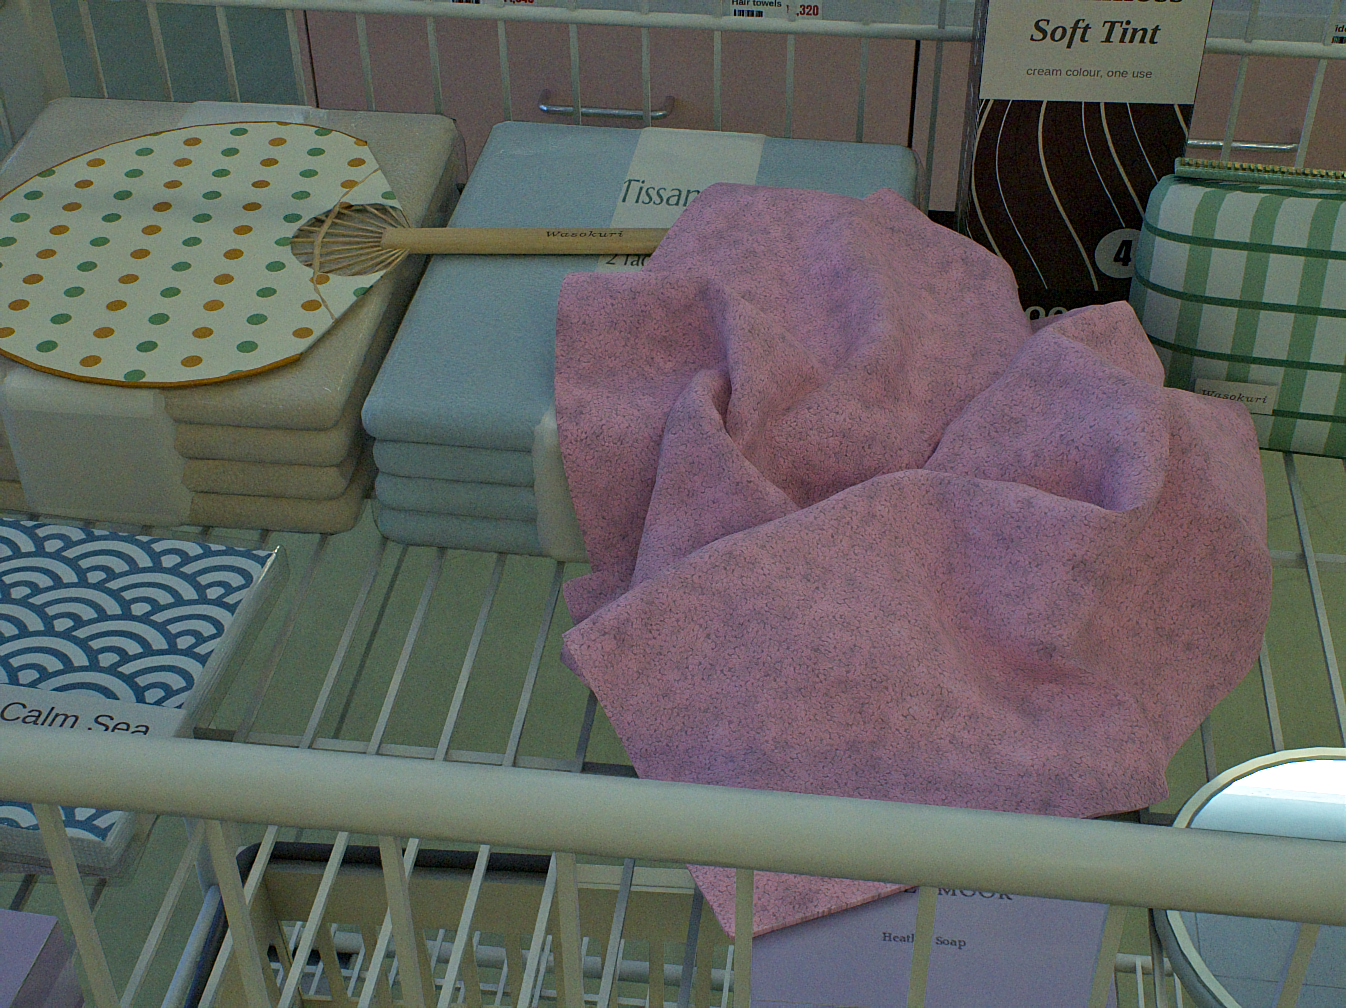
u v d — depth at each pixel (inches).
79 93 86.47
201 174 26.95
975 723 19.52
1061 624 19.76
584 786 11.09
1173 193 24.01
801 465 22.16
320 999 35.34
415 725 54.83
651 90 70.76
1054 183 26.30
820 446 22.06
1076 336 22.30
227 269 24.92
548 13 28.31
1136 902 10.81
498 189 26.88
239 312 24.11
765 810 10.95
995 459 21.26
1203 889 10.66
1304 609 58.49
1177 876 10.65
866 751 19.35
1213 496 20.67
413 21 70.24
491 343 23.82
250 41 90.65
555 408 22.56
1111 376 20.99
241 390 23.11
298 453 23.40
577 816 11.00
